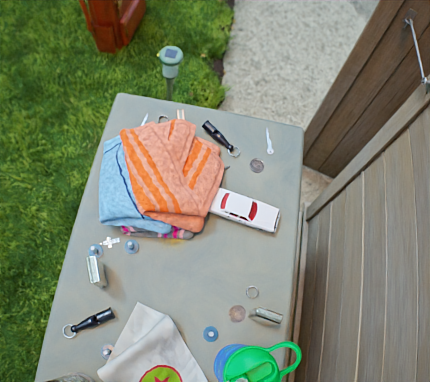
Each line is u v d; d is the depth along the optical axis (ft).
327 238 3.863
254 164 2.331
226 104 5.389
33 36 5.571
